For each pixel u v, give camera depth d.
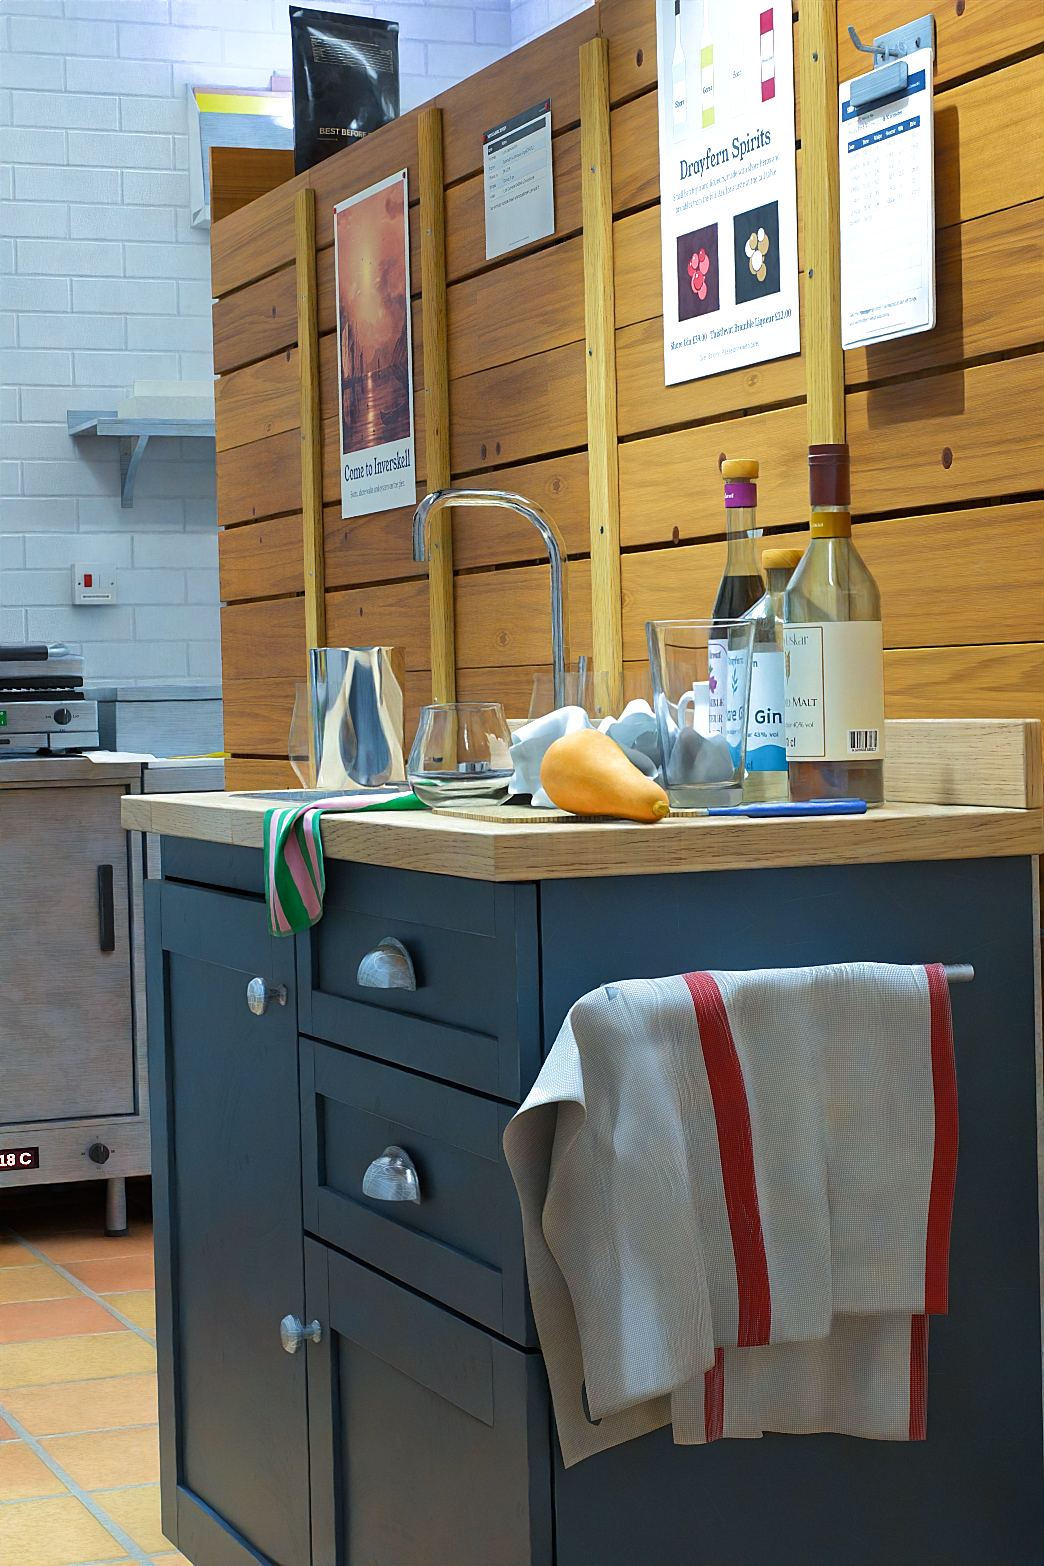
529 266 3.336
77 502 6.066
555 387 3.276
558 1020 2.162
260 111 6.173
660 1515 2.198
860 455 2.623
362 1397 2.544
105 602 6.048
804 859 2.223
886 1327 2.229
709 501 2.916
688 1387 2.139
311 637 4.087
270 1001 2.688
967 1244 2.291
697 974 2.149
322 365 4.051
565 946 2.163
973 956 2.289
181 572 6.148
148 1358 4.500
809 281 2.670
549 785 2.244
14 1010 5.417
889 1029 2.202
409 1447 2.432
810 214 2.664
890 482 2.574
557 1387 2.154
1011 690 2.397
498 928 2.182
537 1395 2.162
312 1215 2.635
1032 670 2.366
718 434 2.892
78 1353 4.547
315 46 4.425
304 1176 2.654
